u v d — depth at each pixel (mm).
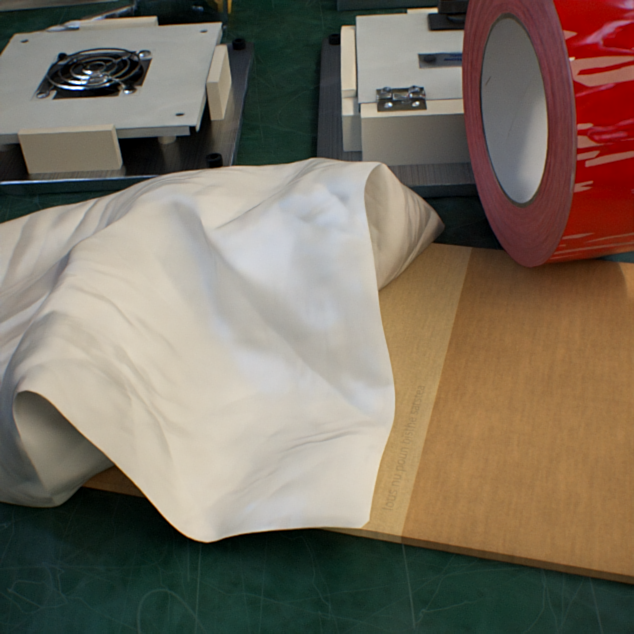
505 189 425
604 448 338
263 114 565
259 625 296
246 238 379
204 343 382
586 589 298
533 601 296
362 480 313
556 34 343
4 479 326
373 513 322
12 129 509
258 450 342
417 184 478
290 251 369
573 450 338
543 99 441
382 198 373
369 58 531
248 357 376
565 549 306
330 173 374
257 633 294
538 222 389
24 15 718
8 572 318
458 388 367
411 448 344
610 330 387
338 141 517
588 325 391
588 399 358
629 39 339
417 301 410
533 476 330
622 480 326
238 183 421
